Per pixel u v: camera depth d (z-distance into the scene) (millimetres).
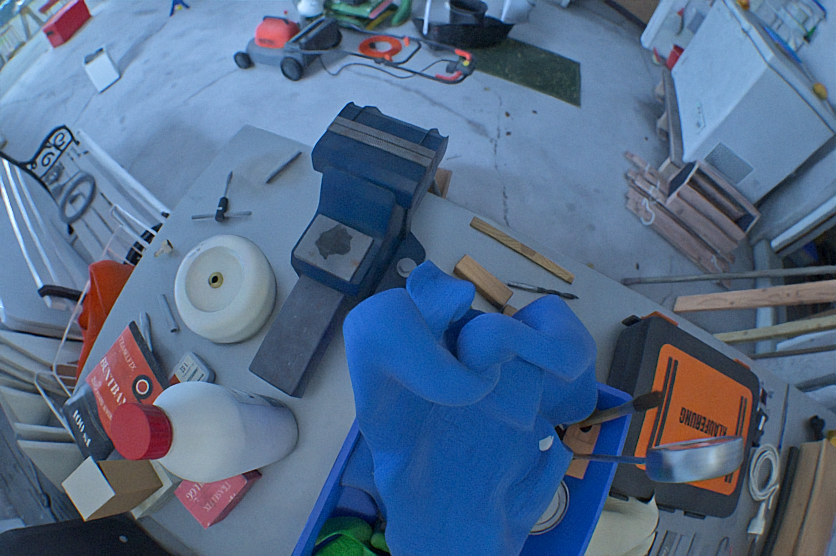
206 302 392
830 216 1128
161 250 456
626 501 347
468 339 278
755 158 1326
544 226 1621
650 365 386
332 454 392
